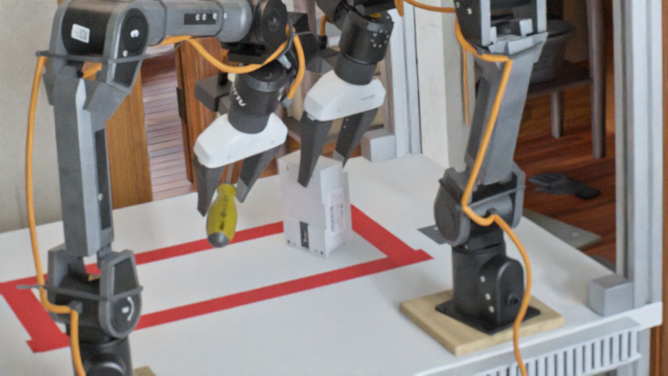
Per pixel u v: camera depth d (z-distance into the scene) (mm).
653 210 1991
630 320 1995
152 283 2202
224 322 2076
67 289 1804
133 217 2423
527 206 4705
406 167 2533
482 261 1976
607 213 4606
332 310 2087
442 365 1924
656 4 1930
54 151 2810
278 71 2060
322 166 2220
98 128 1776
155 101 5826
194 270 2232
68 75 1796
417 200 2406
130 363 1841
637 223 1985
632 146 1963
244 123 2086
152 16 1840
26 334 2077
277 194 2469
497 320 1968
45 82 1787
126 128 2831
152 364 1980
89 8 1790
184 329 2065
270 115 2134
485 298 1977
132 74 1787
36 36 2757
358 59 2141
